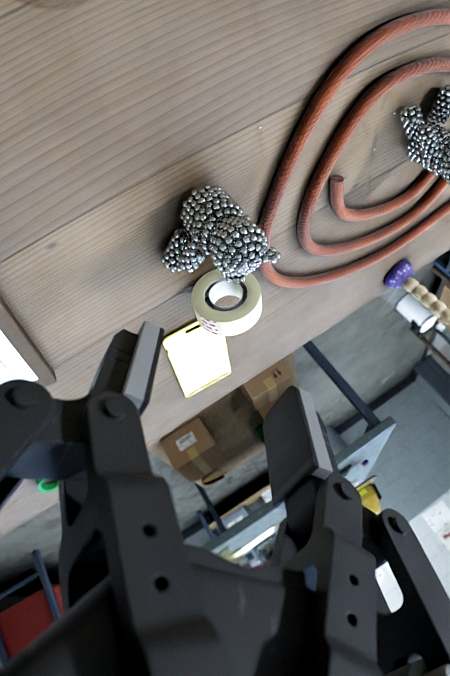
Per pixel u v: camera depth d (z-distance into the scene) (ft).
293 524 0.370
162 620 0.181
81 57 0.572
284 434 0.442
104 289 0.928
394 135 1.081
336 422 15.829
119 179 0.755
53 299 0.869
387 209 1.265
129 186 0.777
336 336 9.588
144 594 0.187
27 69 0.544
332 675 0.190
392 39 0.808
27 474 0.277
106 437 0.270
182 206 0.879
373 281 1.662
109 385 0.332
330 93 0.824
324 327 1.726
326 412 13.966
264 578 0.254
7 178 0.641
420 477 14.830
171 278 1.019
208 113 0.754
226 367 1.496
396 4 0.777
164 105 0.698
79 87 0.602
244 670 0.197
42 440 0.260
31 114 0.592
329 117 0.916
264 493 14.591
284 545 0.356
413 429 15.795
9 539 8.107
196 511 14.225
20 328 0.837
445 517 13.935
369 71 0.876
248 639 0.213
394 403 16.473
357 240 1.331
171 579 0.200
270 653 0.212
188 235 0.913
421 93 1.014
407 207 1.389
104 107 0.646
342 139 0.944
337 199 1.095
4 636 8.351
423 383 16.223
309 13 0.704
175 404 1.504
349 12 0.742
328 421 15.025
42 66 0.552
